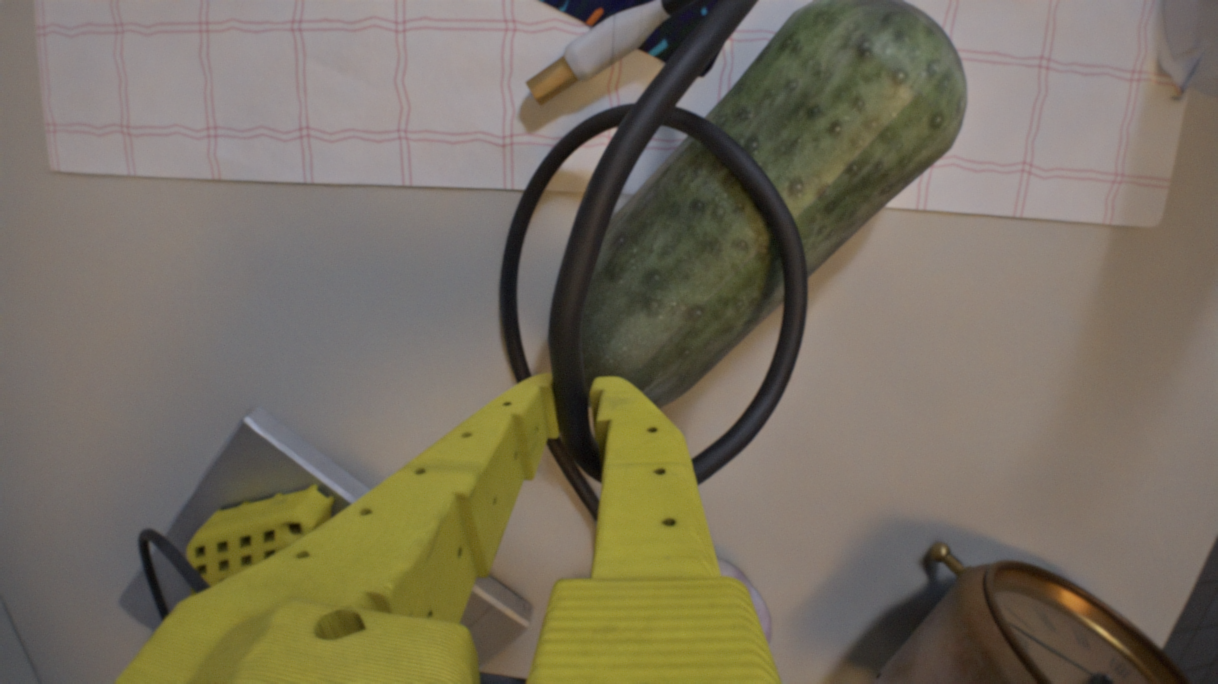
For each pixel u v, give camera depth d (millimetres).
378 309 224
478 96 201
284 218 216
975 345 217
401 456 241
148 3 196
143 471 251
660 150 202
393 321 225
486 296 220
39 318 233
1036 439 226
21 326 235
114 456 250
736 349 221
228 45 199
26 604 283
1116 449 226
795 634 256
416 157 207
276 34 198
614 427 99
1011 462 229
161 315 229
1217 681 1353
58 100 207
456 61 198
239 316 228
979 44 188
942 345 217
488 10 193
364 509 85
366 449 241
